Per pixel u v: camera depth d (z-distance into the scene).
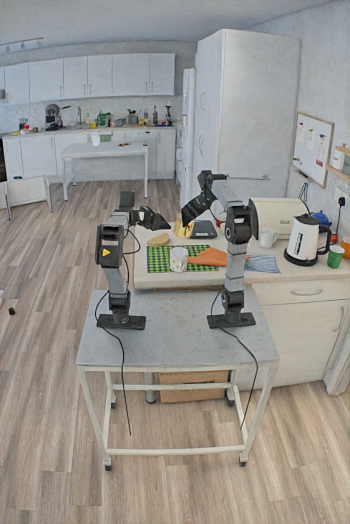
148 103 5.657
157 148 5.527
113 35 4.240
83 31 3.604
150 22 3.215
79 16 2.600
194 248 1.812
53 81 4.978
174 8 2.455
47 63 4.803
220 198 1.276
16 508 1.309
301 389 2.113
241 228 1.212
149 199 5.000
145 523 1.338
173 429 1.860
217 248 1.822
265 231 1.863
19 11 2.007
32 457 1.604
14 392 1.994
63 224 4.217
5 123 5.475
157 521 1.352
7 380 2.074
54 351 2.358
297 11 2.096
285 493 1.475
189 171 3.889
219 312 1.453
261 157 2.611
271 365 1.233
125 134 5.331
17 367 2.187
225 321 1.377
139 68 5.056
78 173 5.584
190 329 1.357
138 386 1.892
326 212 2.126
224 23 3.133
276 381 2.116
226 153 2.572
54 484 1.478
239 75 2.275
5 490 1.388
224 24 3.200
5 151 5.210
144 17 2.892
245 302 1.516
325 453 1.672
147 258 1.711
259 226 1.896
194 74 3.342
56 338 2.477
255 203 1.954
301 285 1.679
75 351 2.376
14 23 2.434
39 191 4.856
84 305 2.843
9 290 2.969
